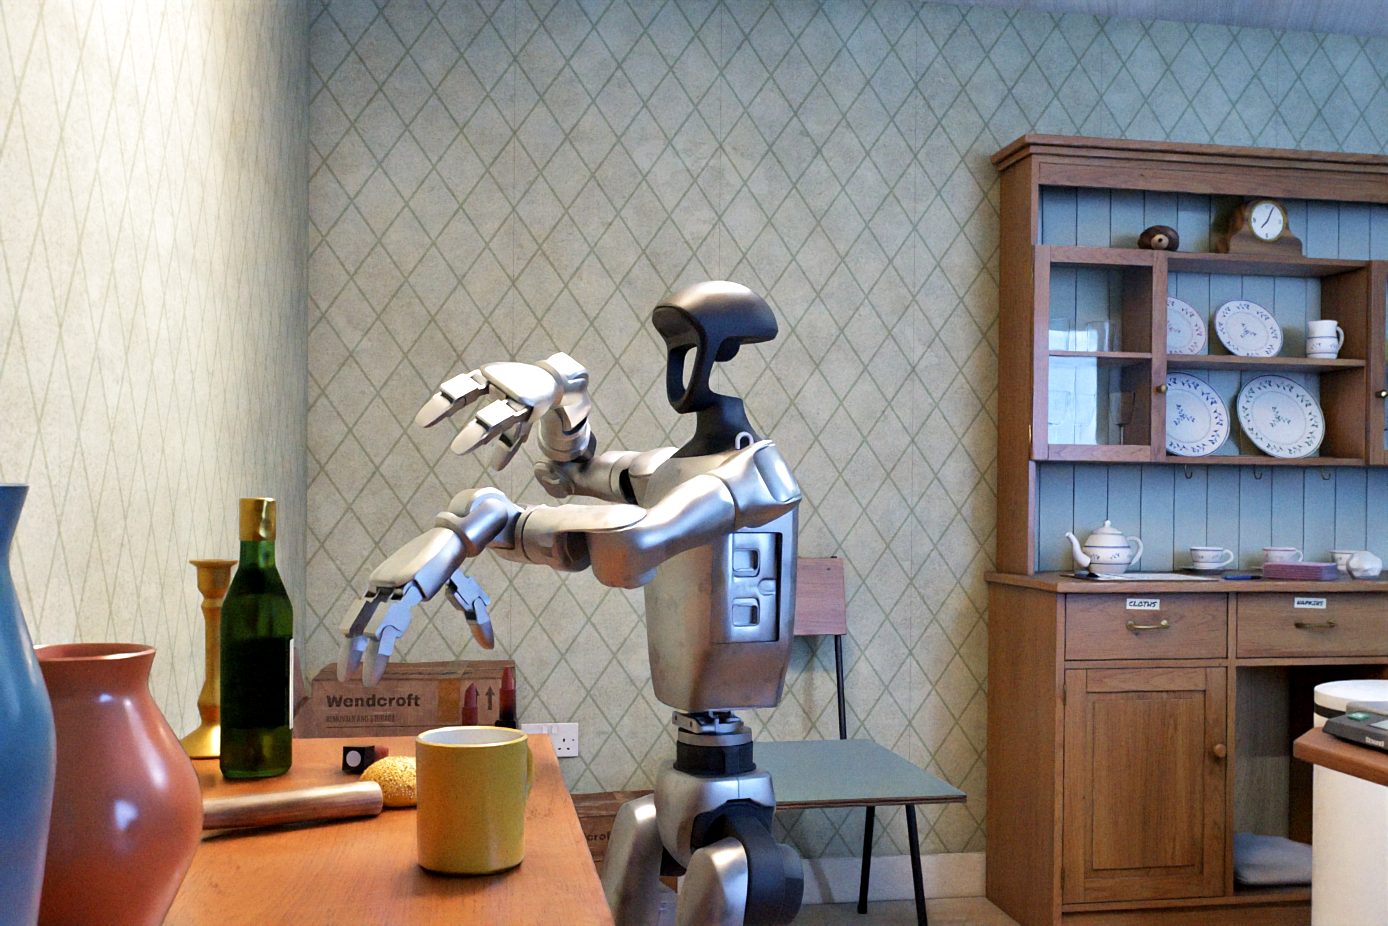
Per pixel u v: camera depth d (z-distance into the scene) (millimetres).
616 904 1639
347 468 3432
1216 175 3601
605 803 3351
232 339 2310
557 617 3531
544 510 1391
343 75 3422
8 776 627
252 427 2534
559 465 1799
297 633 3243
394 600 1315
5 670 634
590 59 3534
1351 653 3438
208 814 1060
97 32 1455
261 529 1303
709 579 1490
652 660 1606
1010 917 3556
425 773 973
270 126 2736
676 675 1540
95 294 1455
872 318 3677
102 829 765
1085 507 3758
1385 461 3677
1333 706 2768
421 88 3457
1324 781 2796
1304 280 3873
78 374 1394
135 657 806
